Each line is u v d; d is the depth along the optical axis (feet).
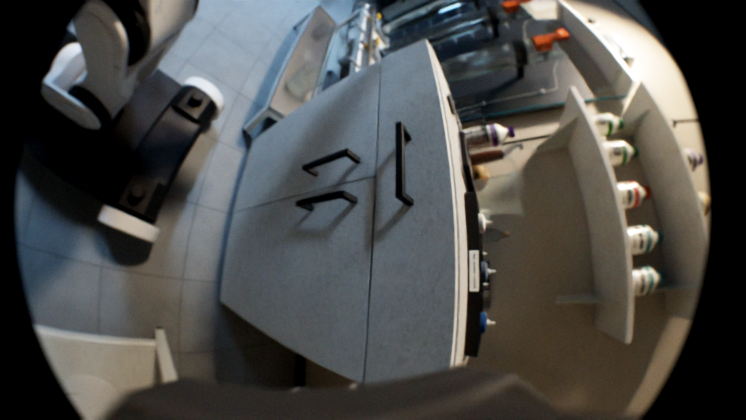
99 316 1.002
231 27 2.460
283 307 1.311
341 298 1.048
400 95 1.195
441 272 0.792
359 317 0.953
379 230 1.026
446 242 0.814
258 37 2.953
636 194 0.873
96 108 0.686
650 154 0.868
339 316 1.023
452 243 0.798
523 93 1.943
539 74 1.830
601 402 0.736
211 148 2.372
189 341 1.800
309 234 1.337
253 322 1.502
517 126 2.062
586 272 1.306
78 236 0.956
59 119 0.556
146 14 0.340
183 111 1.557
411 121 1.089
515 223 1.878
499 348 1.613
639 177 1.052
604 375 0.846
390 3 8.757
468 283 1.010
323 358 1.003
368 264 1.009
